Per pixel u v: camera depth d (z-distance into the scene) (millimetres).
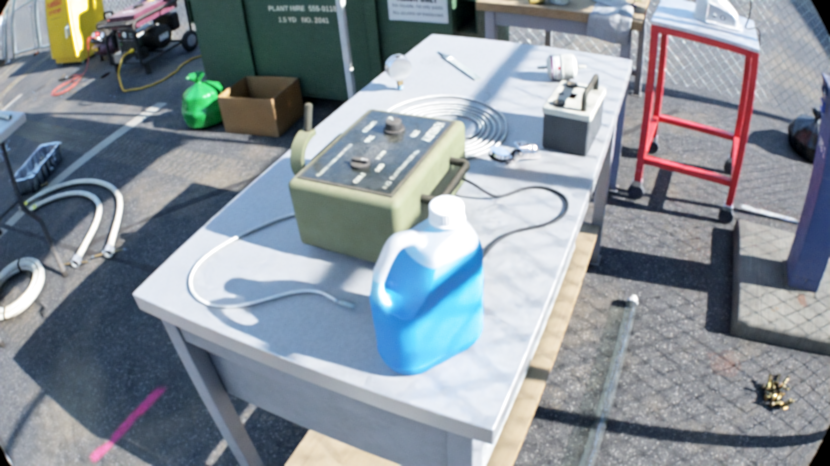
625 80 1476
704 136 2718
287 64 3093
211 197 2579
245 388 1058
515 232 985
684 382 1571
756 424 1388
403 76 1462
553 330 1579
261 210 1101
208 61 3335
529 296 865
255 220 1076
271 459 1494
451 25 2553
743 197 2279
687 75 3354
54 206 2673
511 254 945
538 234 981
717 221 2163
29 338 1889
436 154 950
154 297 921
